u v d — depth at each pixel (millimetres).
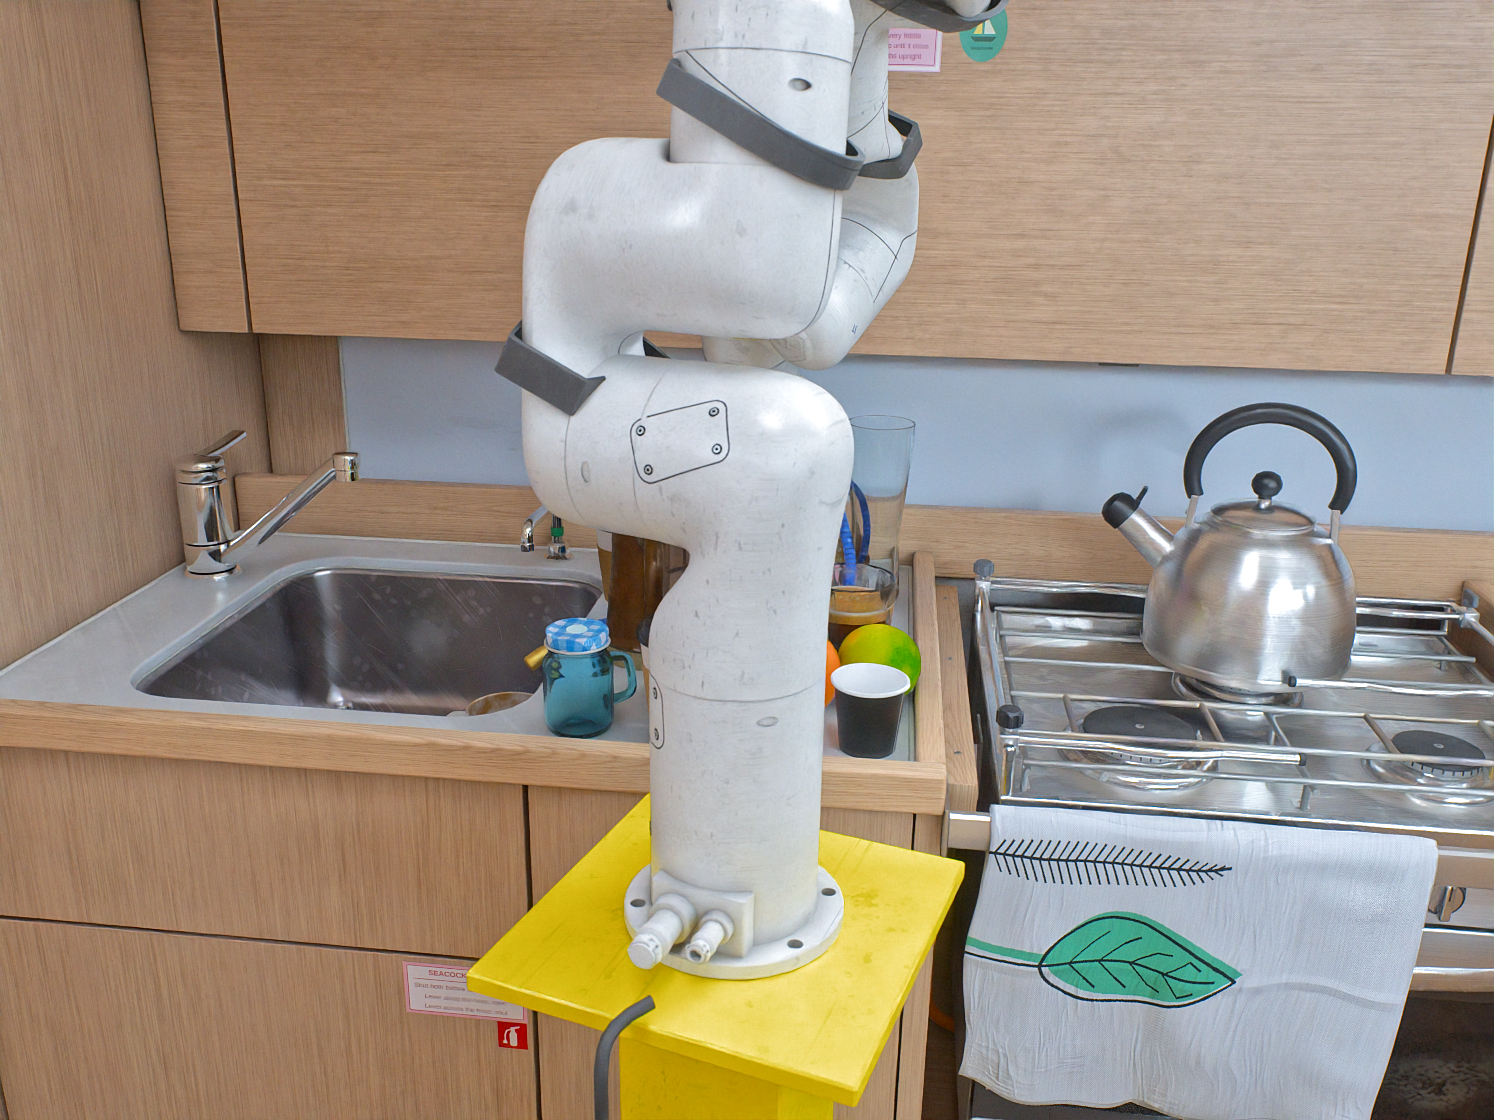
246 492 1510
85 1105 1149
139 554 1330
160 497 1363
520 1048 1070
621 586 1144
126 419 1295
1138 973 961
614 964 691
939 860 796
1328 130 1181
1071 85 1196
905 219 939
